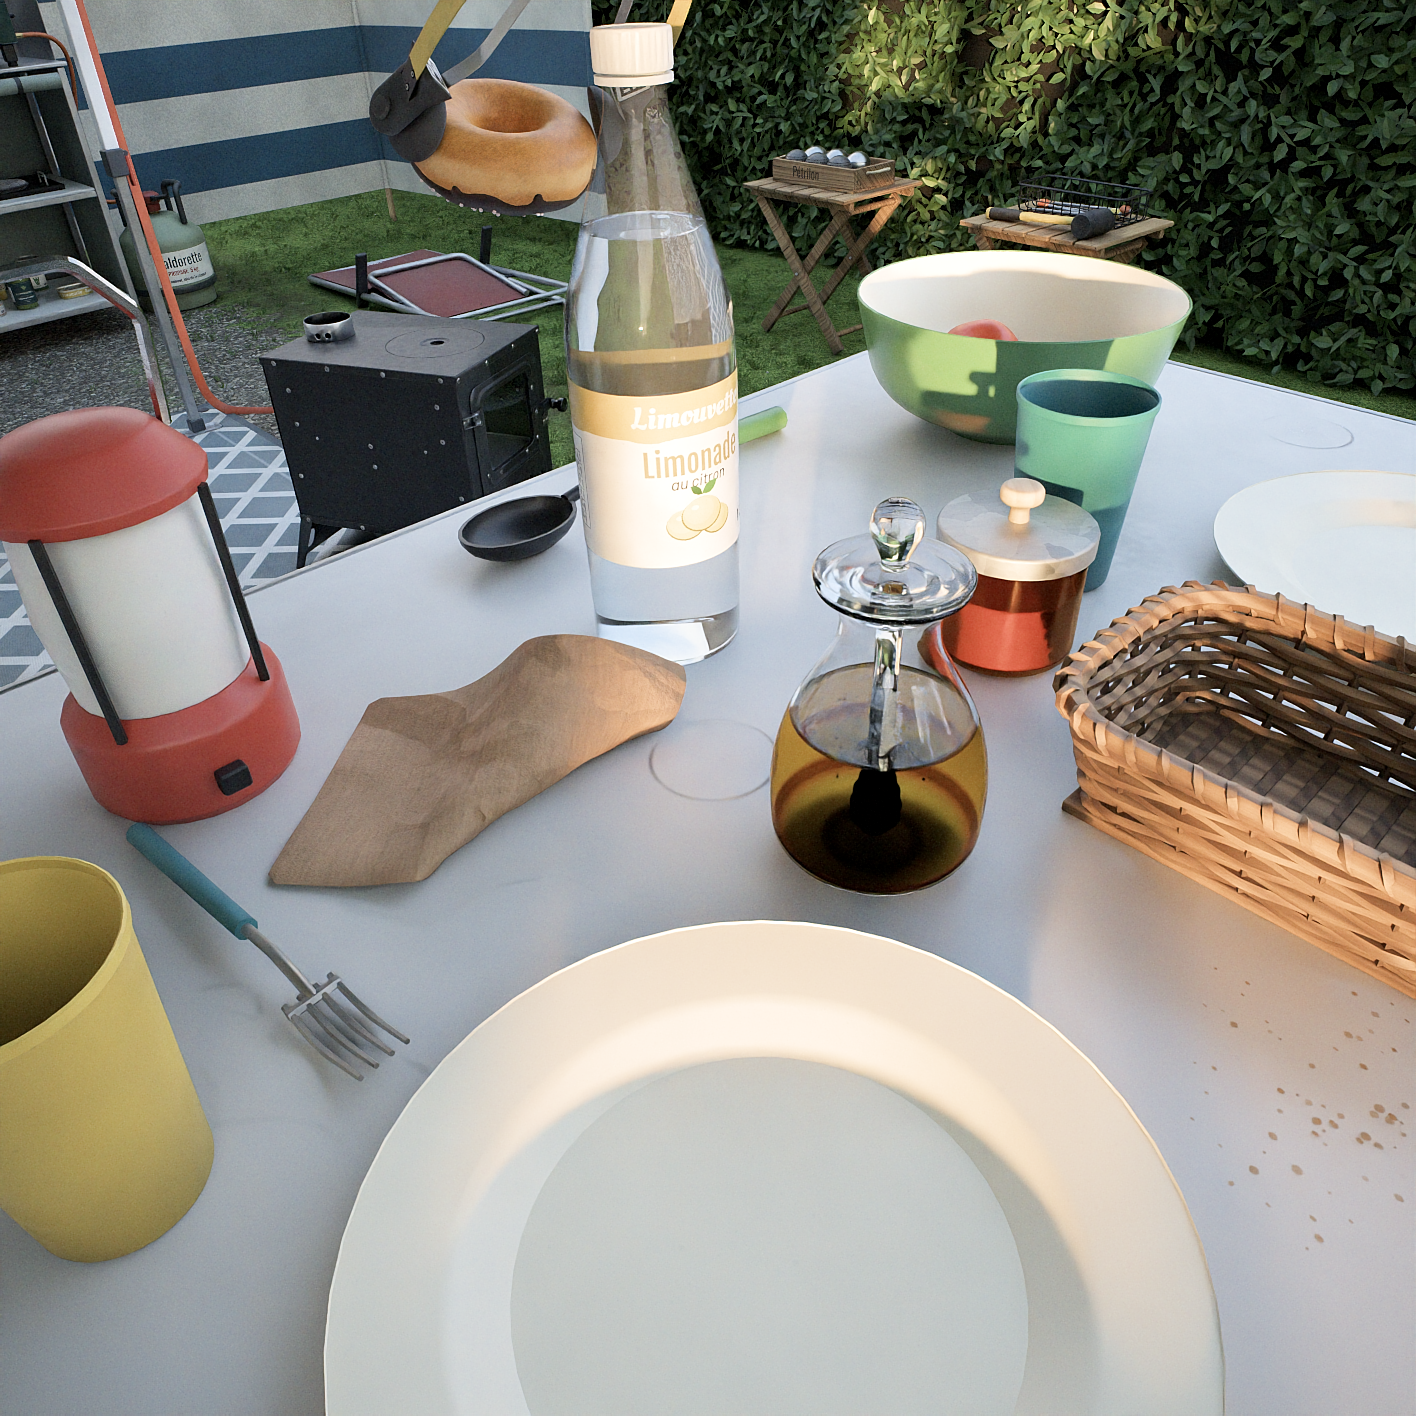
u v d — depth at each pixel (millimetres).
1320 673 490
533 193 554
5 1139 279
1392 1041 378
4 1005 331
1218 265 2953
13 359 3388
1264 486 696
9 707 574
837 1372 295
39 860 315
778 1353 299
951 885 448
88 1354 307
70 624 425
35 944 329
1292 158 2704
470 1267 314
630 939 430
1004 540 532
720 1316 308
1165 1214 312
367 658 601
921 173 3463
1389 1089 363
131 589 432
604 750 510
